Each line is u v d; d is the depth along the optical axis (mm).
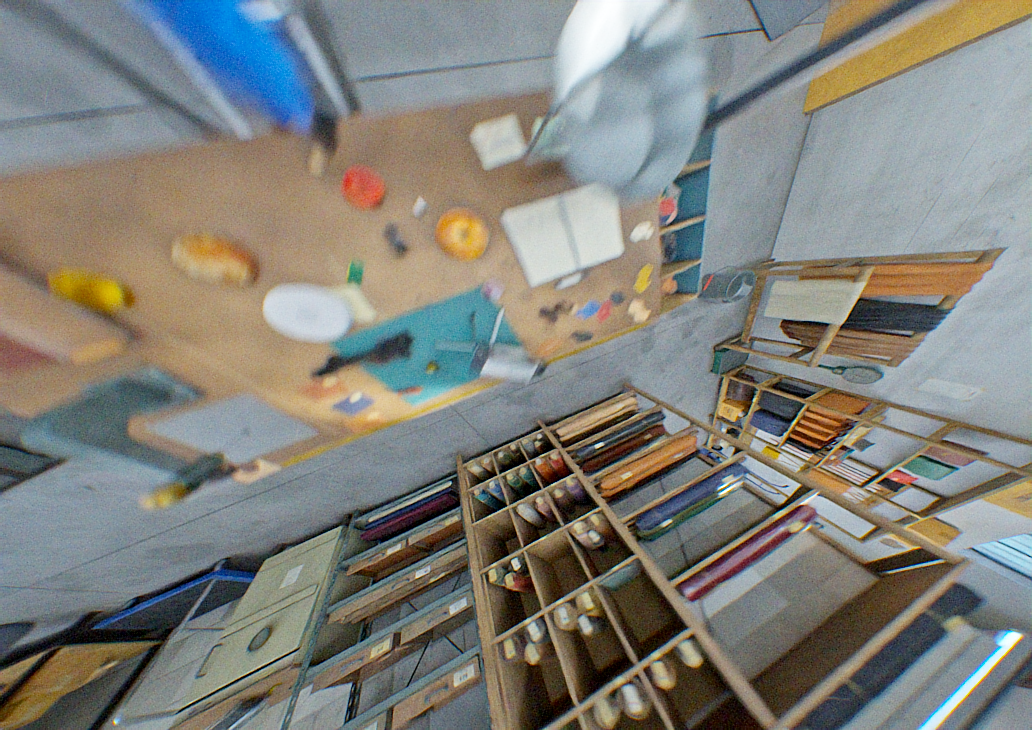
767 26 1222
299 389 623
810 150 1702
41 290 383
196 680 1262
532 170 555
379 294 577
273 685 1228
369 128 433
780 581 1294
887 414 2187
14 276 366
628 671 868
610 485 1586
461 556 1605
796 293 1854
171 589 1783
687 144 389
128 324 454
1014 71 1096
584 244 683
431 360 715
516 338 782
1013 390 1571
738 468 1460
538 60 1010
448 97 974
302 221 465
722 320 2499
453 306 654
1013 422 1642
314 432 704
